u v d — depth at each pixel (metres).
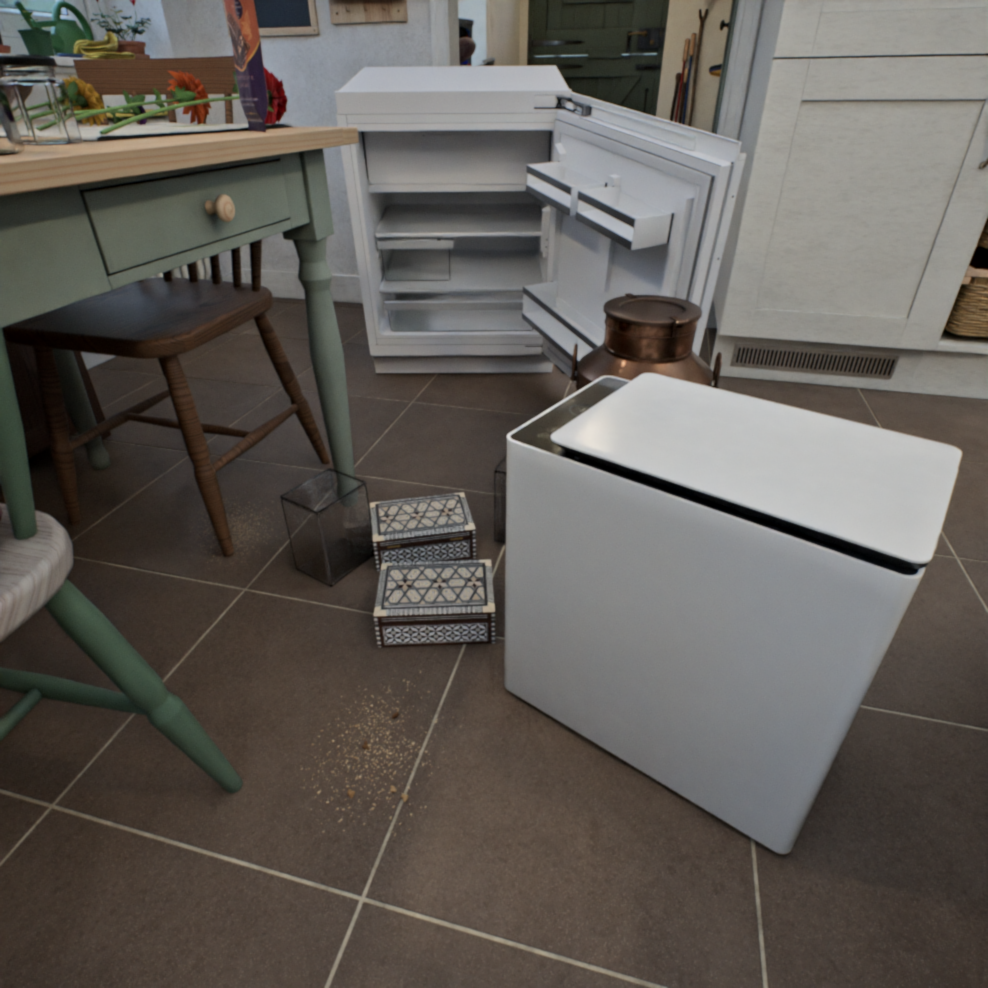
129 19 2.341
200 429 1.181
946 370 1.908
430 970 0.675
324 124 2.500
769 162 1.706
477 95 1.555
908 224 1.705
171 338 1.071
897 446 0.684
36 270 0.623
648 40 4.458
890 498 0.596
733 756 0.739
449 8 2.197
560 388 2.012
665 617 0.711
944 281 1.746
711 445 0.688
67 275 0.656
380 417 1.838
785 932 0.704
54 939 0.702
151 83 1.250
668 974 0.671
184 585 1.210
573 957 0.684
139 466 1.602
